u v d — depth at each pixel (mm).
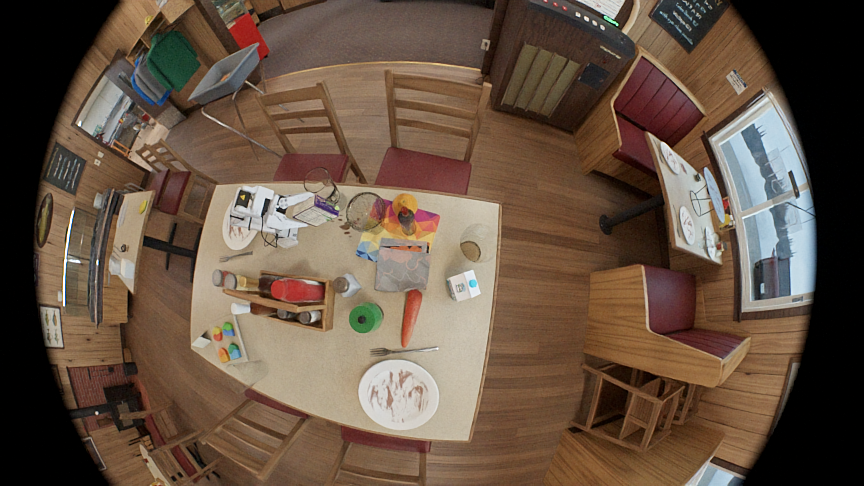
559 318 1299
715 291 658
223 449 385
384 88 1660
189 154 1609
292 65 1814
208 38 810
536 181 1485
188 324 1234
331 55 1815
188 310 1261
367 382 522
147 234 1407
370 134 1552
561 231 1413
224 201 644
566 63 920
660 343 613
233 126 1642
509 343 1273
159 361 1104
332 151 1525
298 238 615
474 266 602
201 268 591
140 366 1023
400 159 992
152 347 1126
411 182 965
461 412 522
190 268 1338
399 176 971
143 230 643
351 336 564
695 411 433
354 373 543
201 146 1619
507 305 1320
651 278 890
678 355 475
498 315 1308
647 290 873
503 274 1357
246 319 563
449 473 1075
